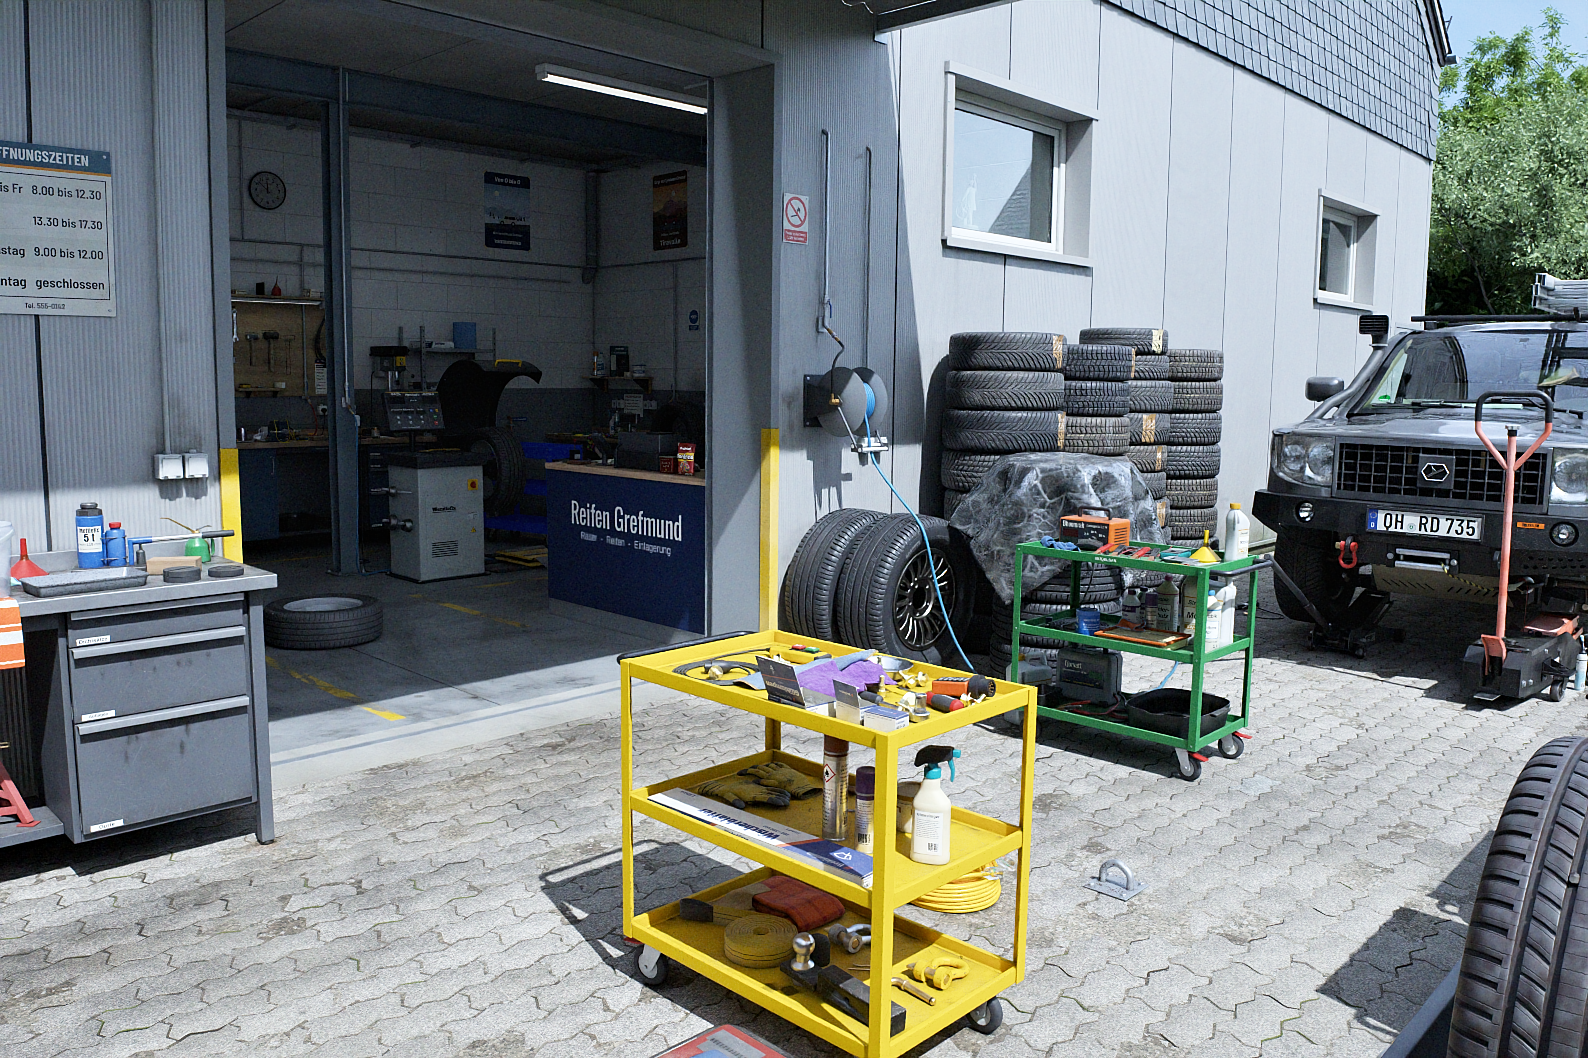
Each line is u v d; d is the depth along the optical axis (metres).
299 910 3.171
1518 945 1.098
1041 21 6.985
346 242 8.193
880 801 2.201
